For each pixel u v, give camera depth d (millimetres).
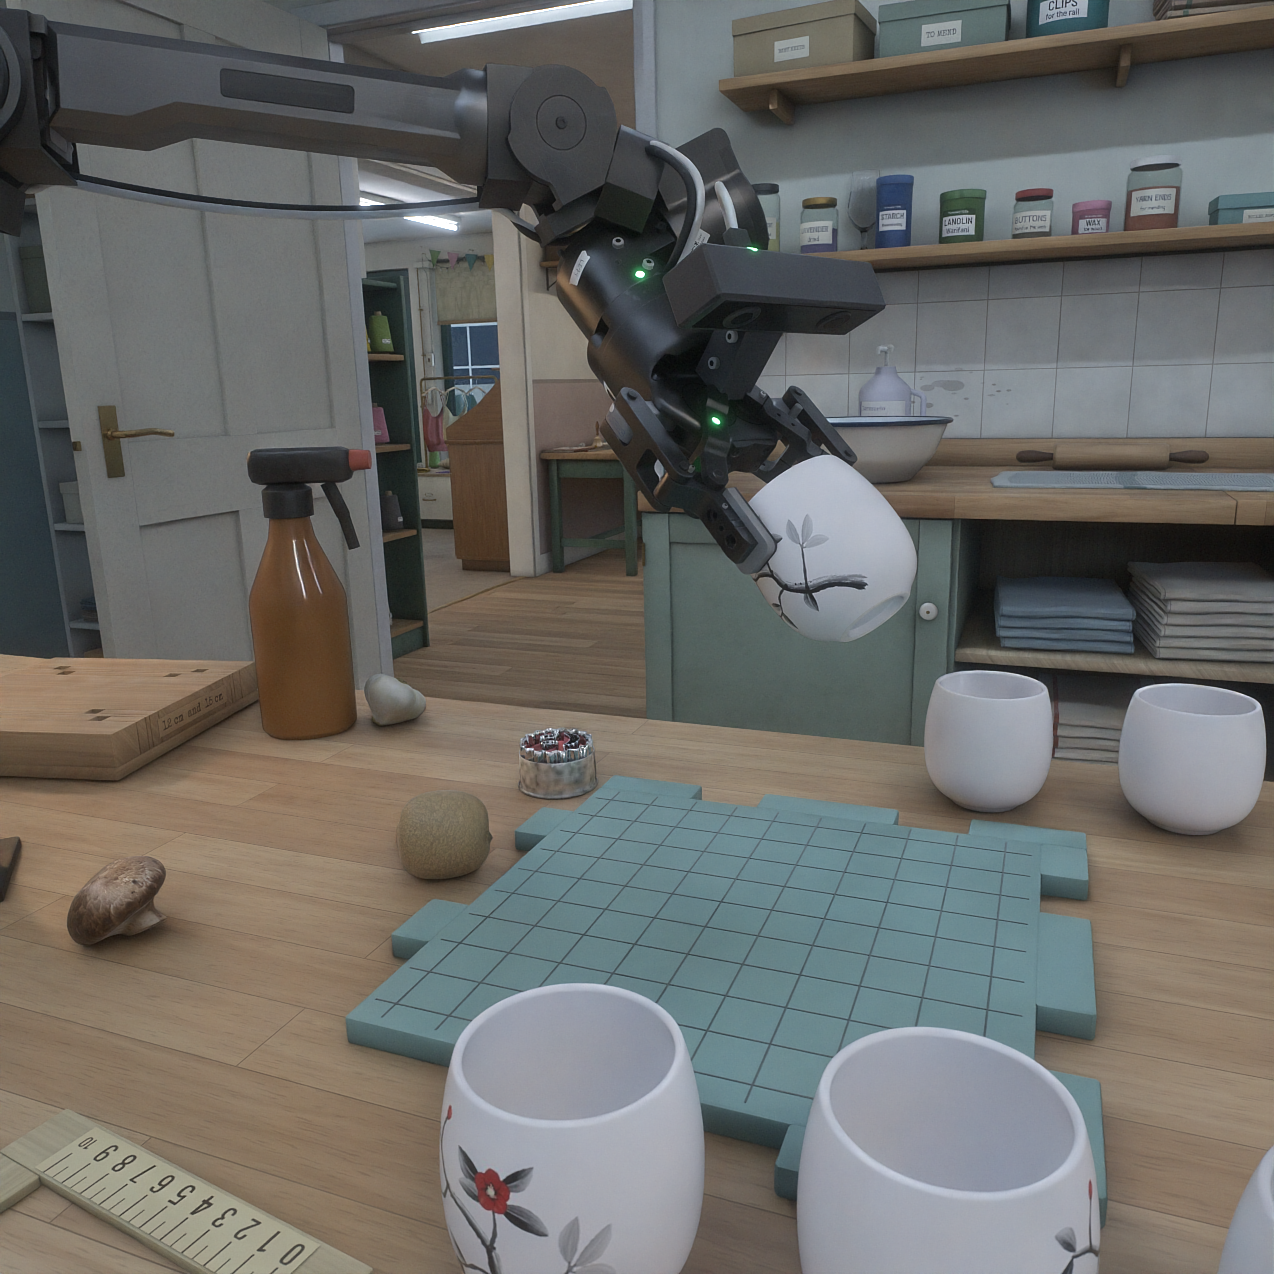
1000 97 2183
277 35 2549
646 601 2023
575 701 3714
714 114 2402
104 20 2132
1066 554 2322
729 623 1978
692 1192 276
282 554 763
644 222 551
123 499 2240
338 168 2838
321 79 503
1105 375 2220
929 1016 406
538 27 4156
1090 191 2162
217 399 2477
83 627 3129
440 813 537
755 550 477
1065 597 1907
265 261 2585
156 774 720
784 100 2249
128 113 486
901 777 682
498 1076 315
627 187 539
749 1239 317
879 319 2362
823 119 2319
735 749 742
